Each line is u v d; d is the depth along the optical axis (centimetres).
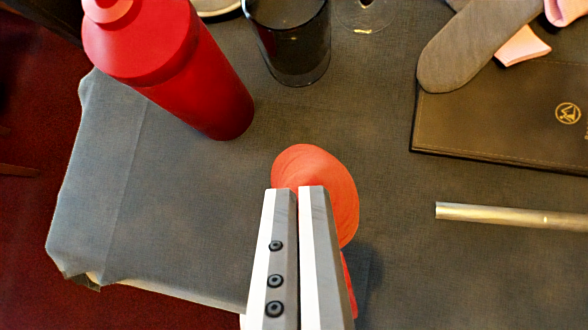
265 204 8.7
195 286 36.6
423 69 34.5
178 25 20.3
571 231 32.1
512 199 33.3
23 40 138.9
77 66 133.0
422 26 37.4
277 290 6.0
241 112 34.3
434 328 32.5
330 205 8.6
